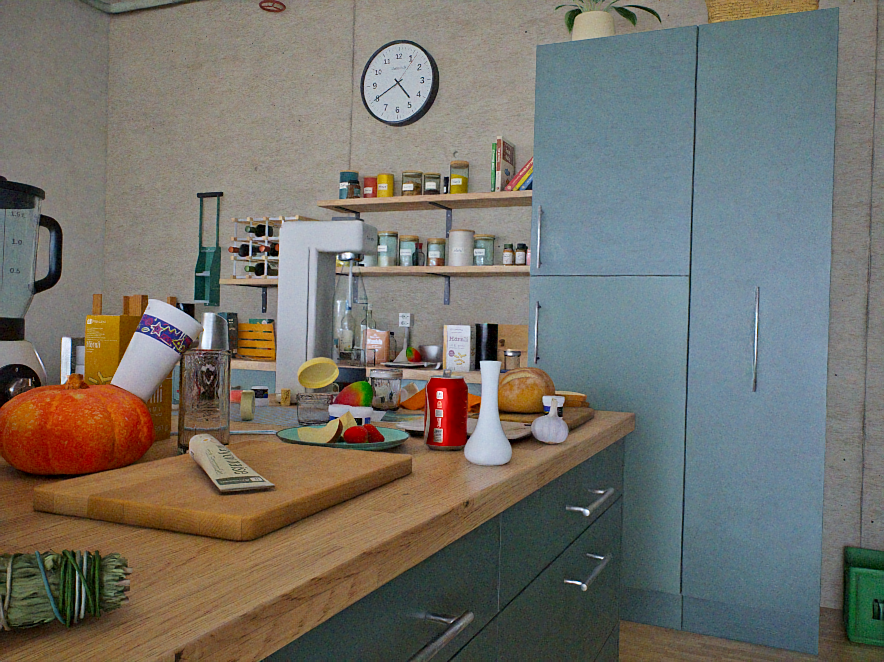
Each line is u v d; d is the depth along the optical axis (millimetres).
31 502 772
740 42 2709
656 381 2822
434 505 807
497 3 3720
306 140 4166
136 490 741
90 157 4657
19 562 456
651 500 2827
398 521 738
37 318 4359
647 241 2837
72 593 460
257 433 1275
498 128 3716
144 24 4643
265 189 4275
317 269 1738
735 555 2709
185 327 1002
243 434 1270
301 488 770
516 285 3676
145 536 664
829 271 2592
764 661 2599
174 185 4543
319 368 1398
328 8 4112
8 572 449
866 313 3076
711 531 2742
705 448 2751
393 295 3946
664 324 2811
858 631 2781
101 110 4721
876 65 3065
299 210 4182
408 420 1505
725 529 2723
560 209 2971
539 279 3005
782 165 2652
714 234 2742
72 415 871
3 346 1053
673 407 2797
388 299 3957
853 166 3097
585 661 1473
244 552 626
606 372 2897
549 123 2991
